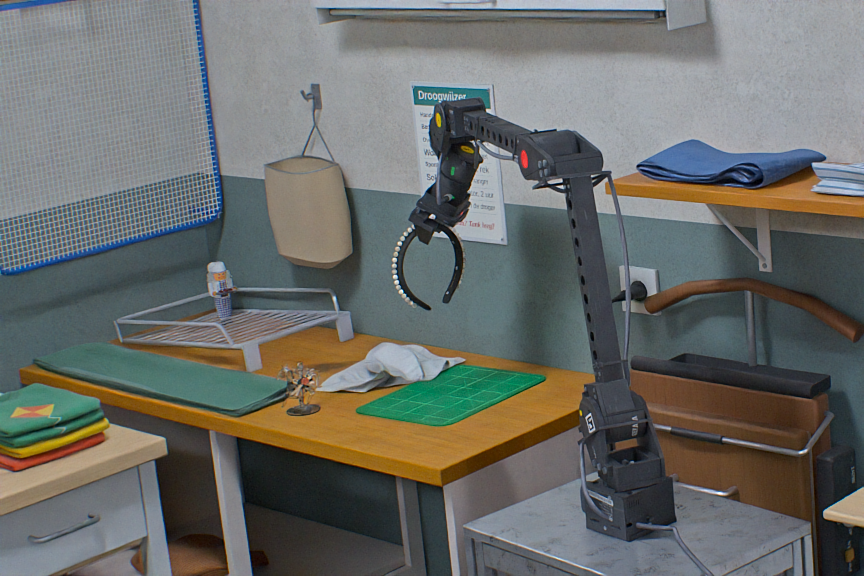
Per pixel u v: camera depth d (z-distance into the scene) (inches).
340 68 140.85
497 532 103.87
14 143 141.66
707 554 98.47
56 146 140.50
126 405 134.70
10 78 140.89
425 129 136.06
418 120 136.32
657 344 126.36
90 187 147.35
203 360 141.98
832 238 114.96
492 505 117.70
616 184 112.25
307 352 141.99
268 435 124.25
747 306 118.48
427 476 114.55
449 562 145.79
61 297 146.16
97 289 148.71
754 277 119.63
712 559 97.76
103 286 149.13
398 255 122.01
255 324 151.50
